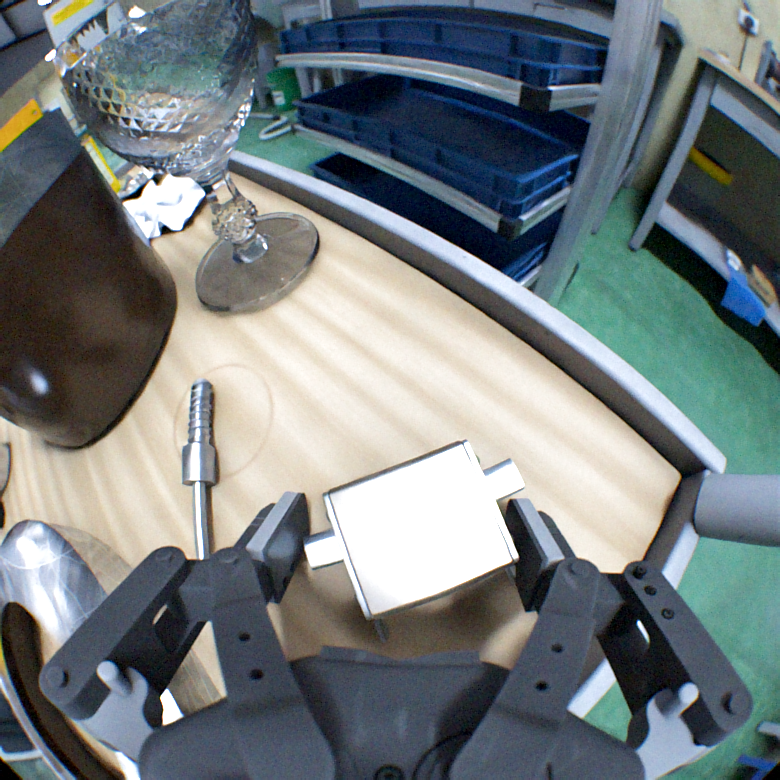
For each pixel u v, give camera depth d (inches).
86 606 2.82
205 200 9.42
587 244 40.01
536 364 5.74
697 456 4.03
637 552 4.08
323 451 5.35
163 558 2.49
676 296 35.37
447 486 3.87
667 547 3.65
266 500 5.04
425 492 3.86
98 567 3.60
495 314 6.17
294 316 6.62
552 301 26.03
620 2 4.97
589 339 5.09
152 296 6.00
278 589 3.23
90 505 5.02
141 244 5.68
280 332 6.47
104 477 5.31
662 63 22.24
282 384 5.95
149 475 5.31
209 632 4.01
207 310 6.97
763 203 25.26
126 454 5.53
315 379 5.94
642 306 34.88
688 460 4.26
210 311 6.95
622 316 34.38
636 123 23.42
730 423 26.72
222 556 2.73
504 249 24.25
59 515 4.88
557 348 5.46
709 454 3.93
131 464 5.42
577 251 20.96
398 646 3.91
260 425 5.63
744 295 26.61
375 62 12.75
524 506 3.97
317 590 4.37
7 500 4.97
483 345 5.99
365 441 5.38
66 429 4.75
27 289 2.84
